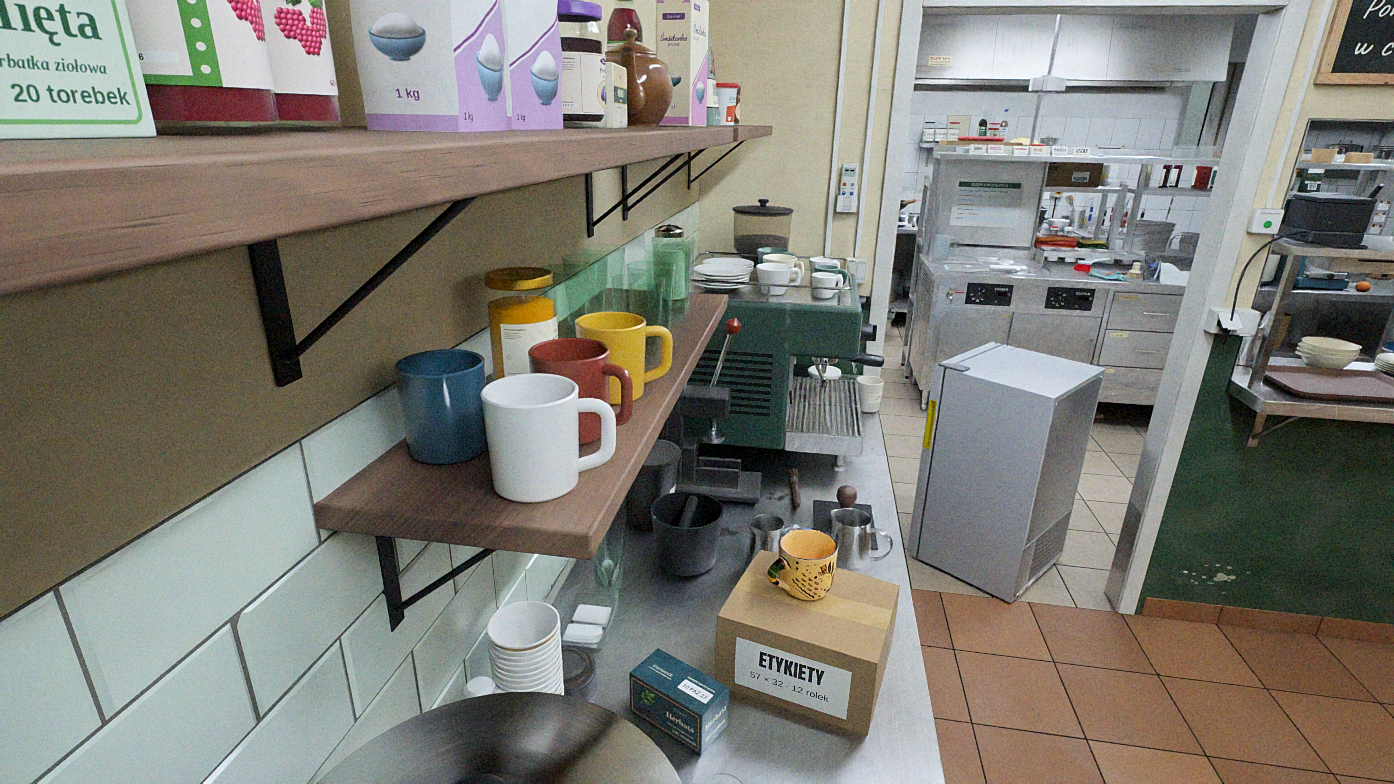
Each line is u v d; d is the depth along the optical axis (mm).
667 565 1343
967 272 4178
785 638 1006
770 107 2268
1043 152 4220
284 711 582
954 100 6284
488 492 625
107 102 257
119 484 430
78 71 246
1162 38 5133
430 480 643
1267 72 2017
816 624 1030
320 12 394
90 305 405
